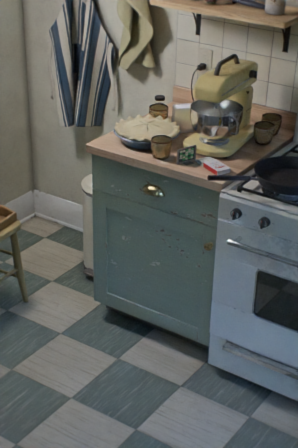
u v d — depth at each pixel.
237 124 3.093
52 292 3.898
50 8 3.908
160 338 3.599
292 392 3.186
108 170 3.282
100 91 3.925
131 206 3.297
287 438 3.084
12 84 4.109
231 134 3.141
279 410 3.215
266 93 3.447
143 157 3.165
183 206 3.144
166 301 3.428
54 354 3.487
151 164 3.121
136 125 3.267
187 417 3.167
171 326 3.464
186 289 3.334
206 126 3.122
